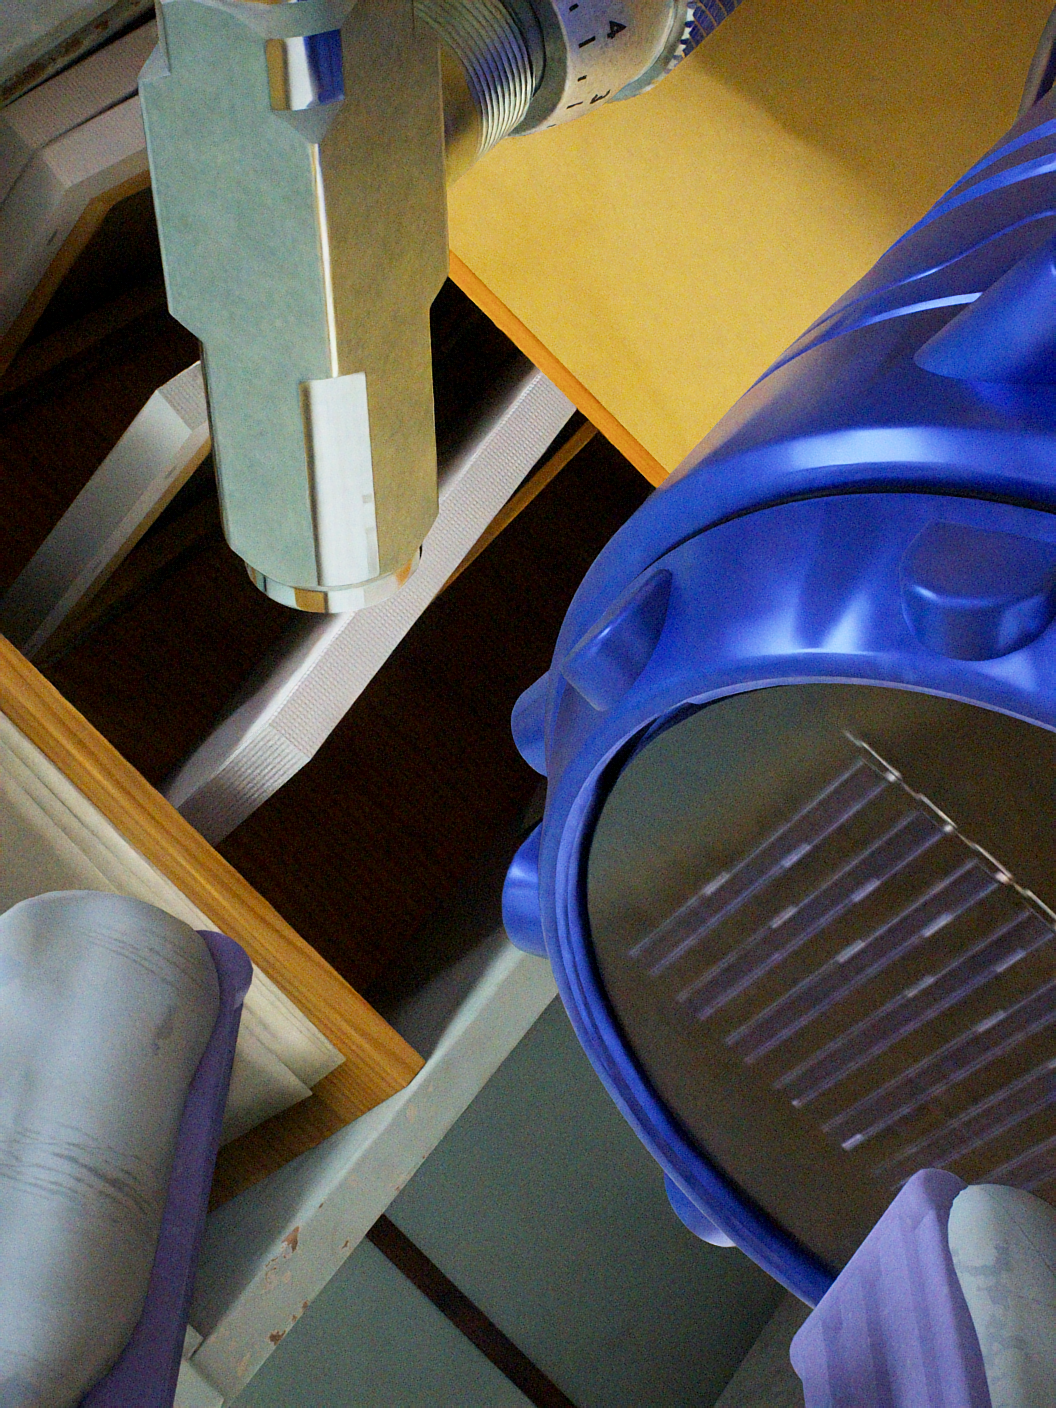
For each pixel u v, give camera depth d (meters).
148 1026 0.123
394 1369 1.188
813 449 0.168
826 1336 0.144
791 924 0.180
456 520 0.921
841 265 0.304
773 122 0.297
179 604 1.179
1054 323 0.159
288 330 0.246
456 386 1.303
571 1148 1.276
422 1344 1.199
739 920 0.182
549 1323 1.234
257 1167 0.935
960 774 0.162
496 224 0.330
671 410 0.333
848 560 0.162
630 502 1.305
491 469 0.938
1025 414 0.160
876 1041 0.182
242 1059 0.883
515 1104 1.271
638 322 0.327
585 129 0.313
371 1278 1.200
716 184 0.307
